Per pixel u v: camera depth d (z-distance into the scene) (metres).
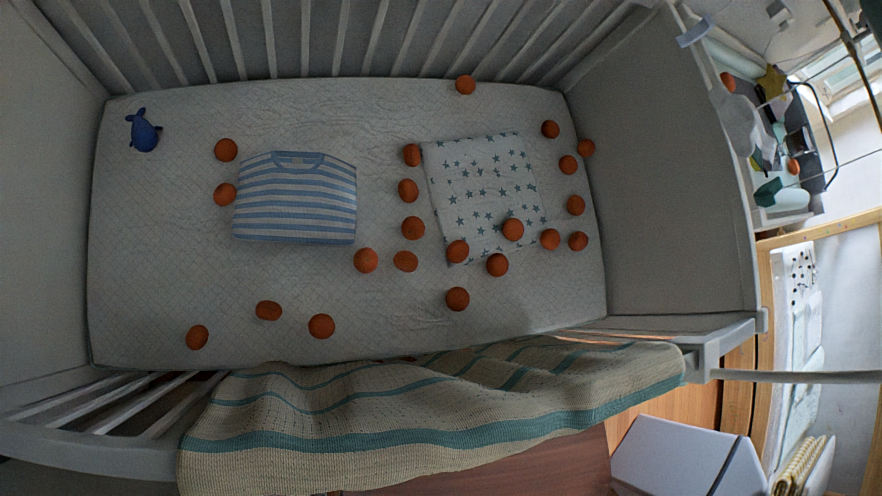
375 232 0.774
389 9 0.690
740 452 0.629
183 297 0.717
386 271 0.759
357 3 0.670
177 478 0.271
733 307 0.431
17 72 0.486
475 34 0.714
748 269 0.396
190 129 0.790
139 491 0.414
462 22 0.728
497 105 0.862
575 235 0.776
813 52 0.432
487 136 0.819
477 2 0.662
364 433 0.309
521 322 0.755
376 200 0.788
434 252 0.774
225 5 0.595
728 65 0.563
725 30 0.566
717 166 0.466
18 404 0.438
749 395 1.058
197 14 0.652
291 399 0.468
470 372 0.539
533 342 0.655
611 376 0.327
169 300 0.714
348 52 0.835
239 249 0.745
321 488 0.283
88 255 0.719
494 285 0.769
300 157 0.739
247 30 0.724
